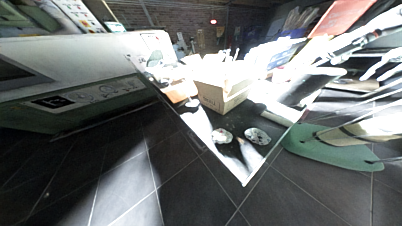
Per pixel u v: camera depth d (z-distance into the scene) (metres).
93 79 1.129
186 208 0.584
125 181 0.756
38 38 0.762
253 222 0.507
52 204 0.689
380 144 0.744
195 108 0.461
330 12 0.633
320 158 0.650
